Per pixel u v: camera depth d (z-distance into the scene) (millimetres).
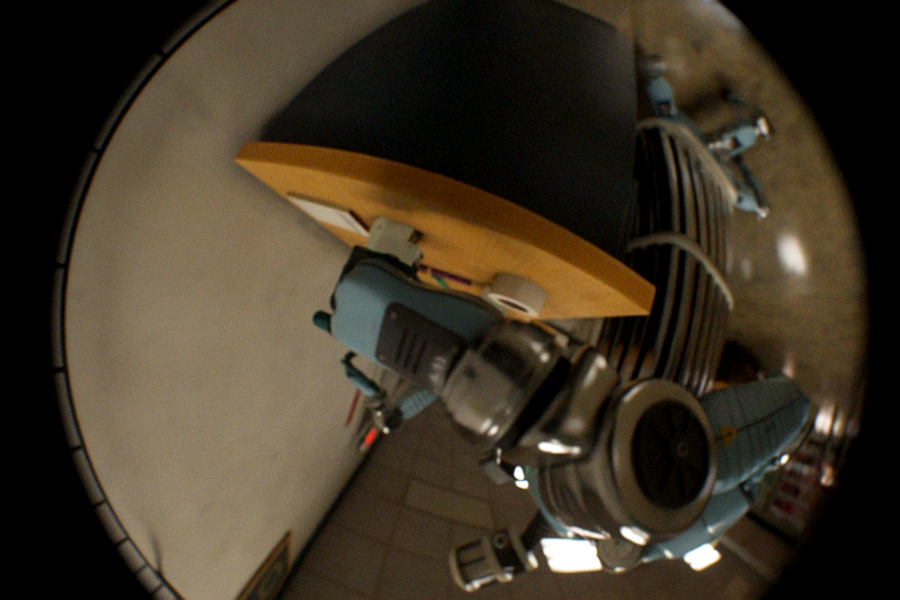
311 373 672
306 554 1005
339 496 1696
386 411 555
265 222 295
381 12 164
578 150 189
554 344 92
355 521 1611
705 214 302
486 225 168
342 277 109
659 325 328
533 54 188
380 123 184
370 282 103
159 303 140
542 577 1479
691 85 226
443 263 353
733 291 889
